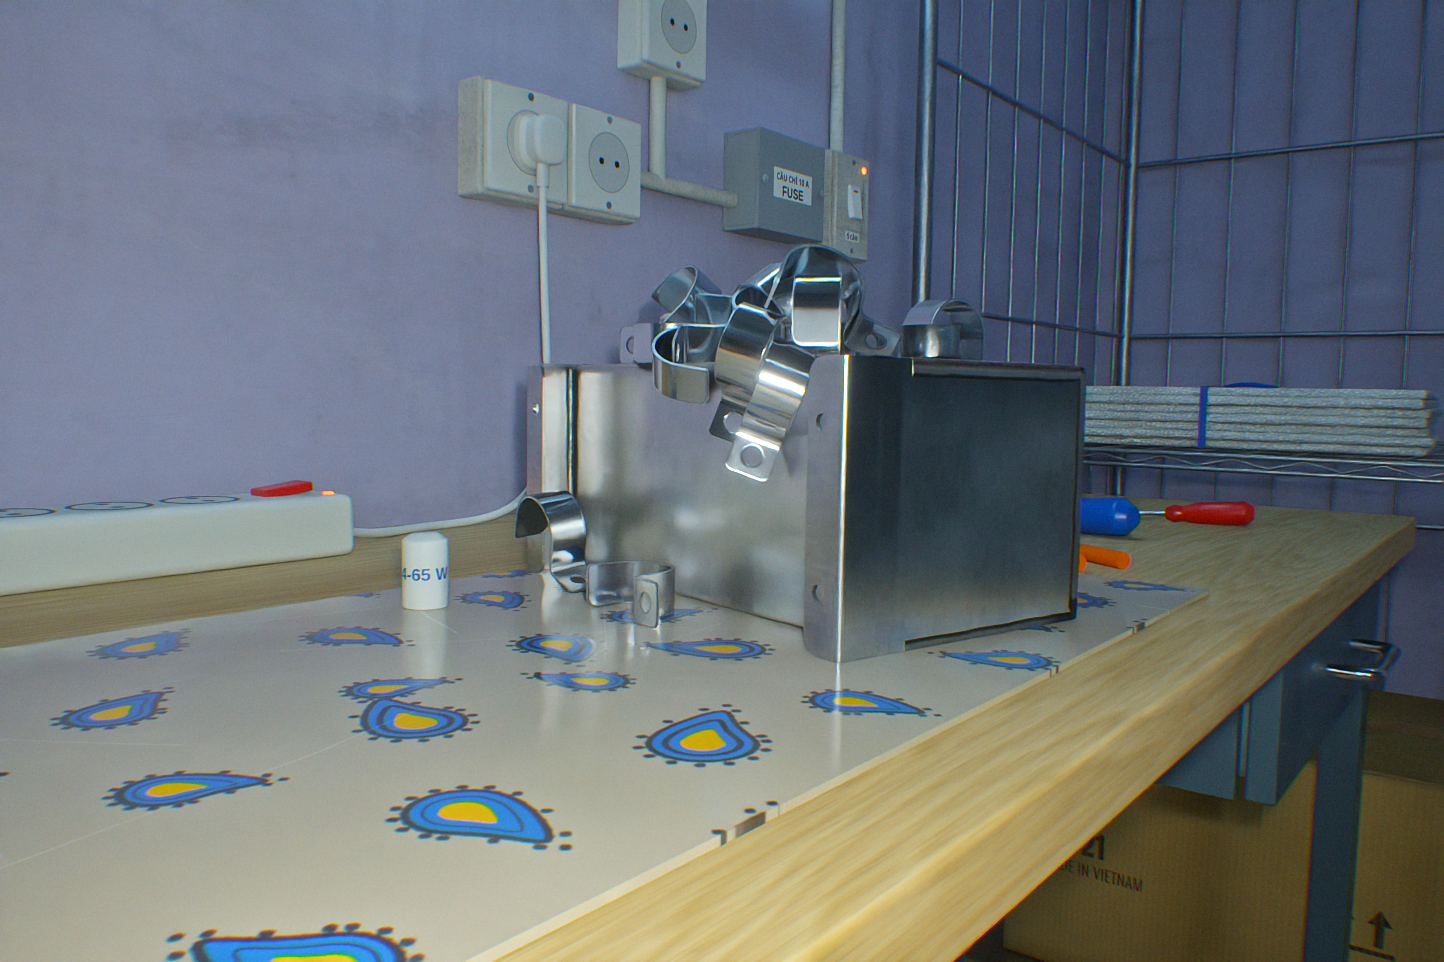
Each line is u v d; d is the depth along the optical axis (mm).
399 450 837
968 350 546
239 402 734
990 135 1620
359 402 807
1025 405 472
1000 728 348
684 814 264
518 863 235
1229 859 1287
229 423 729
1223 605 563
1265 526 923
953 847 257
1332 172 1760
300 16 750
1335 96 1751
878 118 1364
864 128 1339
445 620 480
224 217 718
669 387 523
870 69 1342
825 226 1244
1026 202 1738
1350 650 889
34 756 295
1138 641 476
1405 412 1158
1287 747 696
